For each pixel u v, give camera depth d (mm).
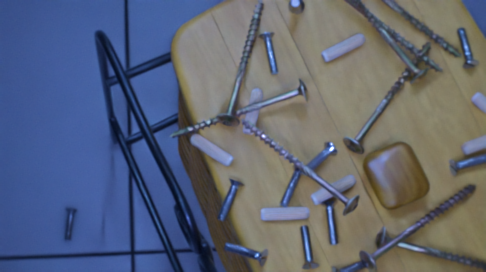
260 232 1073
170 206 1450
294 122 1103
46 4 1517
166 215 1446
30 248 1429
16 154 1461
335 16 1134
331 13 1135
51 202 1445
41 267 1423
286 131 1101
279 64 1119
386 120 1107
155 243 1436
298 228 1076
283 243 1071
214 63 1117
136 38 1508
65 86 1487
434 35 1124
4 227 1435
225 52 1120
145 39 1508
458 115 1111
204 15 1130
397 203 1064
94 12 1516
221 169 1088
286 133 1100
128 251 1433
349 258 1069
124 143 1356
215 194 1177
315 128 1102
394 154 1074
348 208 1043
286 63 1119
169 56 1231
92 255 1431
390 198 1063
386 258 1071
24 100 1480
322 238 1074
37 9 1514
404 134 1104
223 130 1099
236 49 1121
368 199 1085
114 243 1434
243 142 1096
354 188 1088
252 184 1085
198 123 1092
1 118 1473
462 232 1080
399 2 1140
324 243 1073
